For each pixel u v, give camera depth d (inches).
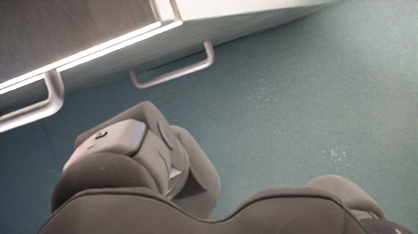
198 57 68.91
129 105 73.49
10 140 81.50
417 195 62.43
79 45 30.12
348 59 62.58
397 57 60.72
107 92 74.34
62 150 78.52
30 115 32.54
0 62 32.18
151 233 5.16
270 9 39.81
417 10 59.21
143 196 5.52
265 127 67.38
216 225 5.55
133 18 28.71
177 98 70.86
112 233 5.12
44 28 30.73
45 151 79.60
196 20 30.85
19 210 83.13
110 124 7.33
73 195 5.71
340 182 9.13
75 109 76.59
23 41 31.37
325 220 5.30
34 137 79.87
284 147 66.96
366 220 8.28
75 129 77.15
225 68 67.91
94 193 5.53
